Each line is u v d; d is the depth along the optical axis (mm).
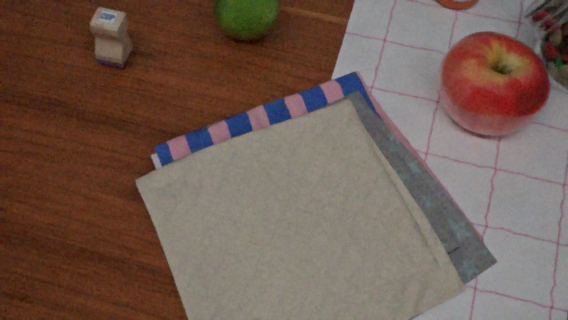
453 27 740
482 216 640
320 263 595
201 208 621
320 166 638
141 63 710
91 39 723
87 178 649
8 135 668
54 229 624
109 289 600
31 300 594
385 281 594
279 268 593
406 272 598
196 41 725
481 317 595
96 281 603
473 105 635
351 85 682
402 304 593
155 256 615
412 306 593
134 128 675
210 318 585
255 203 621
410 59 720
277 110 666
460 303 601
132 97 691
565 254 625
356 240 605
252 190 627
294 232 608
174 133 673
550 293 608
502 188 652
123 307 593
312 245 602
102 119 679
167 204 626
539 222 639
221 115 684
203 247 608
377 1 754
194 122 680
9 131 670
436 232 617
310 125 648
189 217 620
